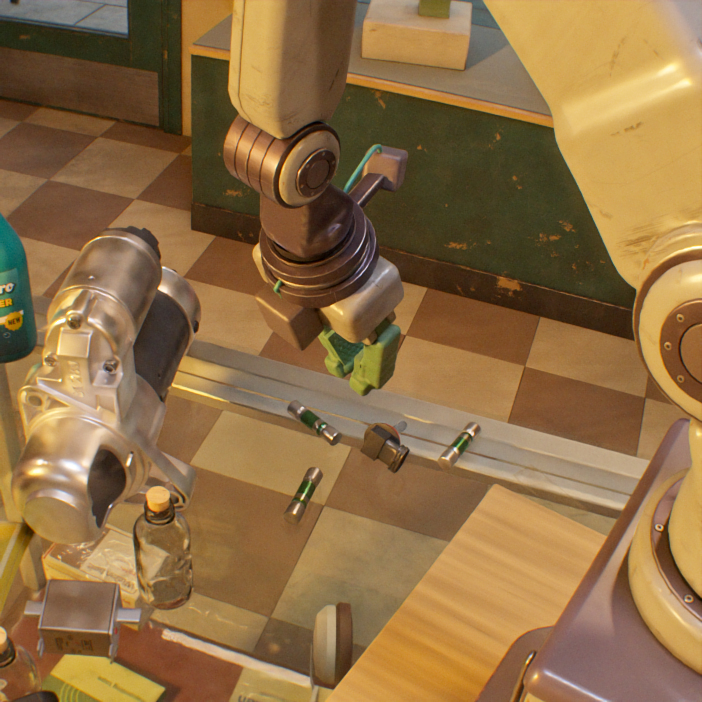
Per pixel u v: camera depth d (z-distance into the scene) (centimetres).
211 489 206.6
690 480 42.0
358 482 211.5
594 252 246.3
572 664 41.5
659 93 34.7
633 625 43.2
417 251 262.6
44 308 96.4
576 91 37.3
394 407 89.2
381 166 63.6
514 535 75.5
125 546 98.5
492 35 266.8
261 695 104.9
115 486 75.8
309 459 215.6
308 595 187.6
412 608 69.5
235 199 271.0
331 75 49.6
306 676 120.5
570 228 244.6
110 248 74.3
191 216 277.9
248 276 265.6
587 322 257.7
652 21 33.9
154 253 77.0
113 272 72.4
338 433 83.2
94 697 113.4
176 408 224.5
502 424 88.5
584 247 246.4
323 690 106.1
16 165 303.5
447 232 256.5
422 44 242.0
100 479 77.1
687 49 33.7
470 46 258.9
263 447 217.3
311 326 61.3
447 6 244.5
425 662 66.1
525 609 70.1
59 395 70.8
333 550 196.6
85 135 320.9
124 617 66.7
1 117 328.5
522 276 257.0
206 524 199.2
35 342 89.5
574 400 236.7
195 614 181.9
